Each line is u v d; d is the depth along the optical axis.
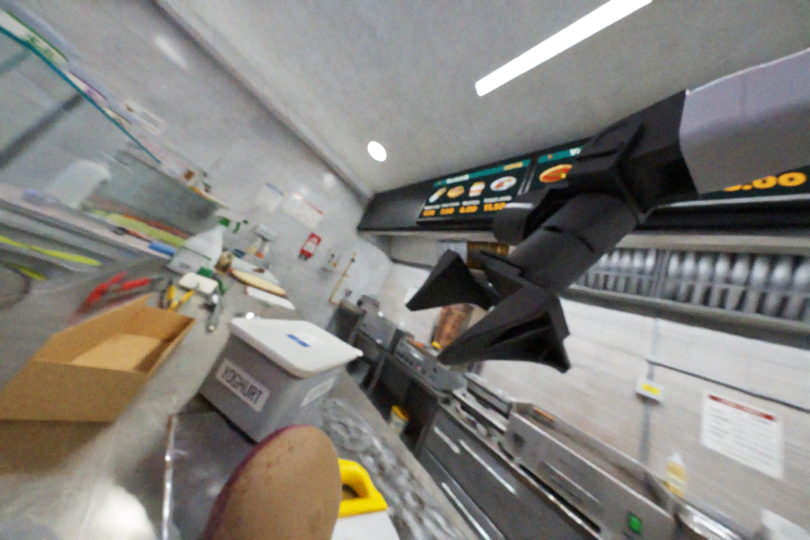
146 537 0.132
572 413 1.448
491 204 1.499
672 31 0.854
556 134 1.389
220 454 0.200
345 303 2.881
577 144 1.345
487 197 1.562
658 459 1.154
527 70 1.166
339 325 3.175
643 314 1.464
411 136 1.959
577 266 0.162
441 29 1.174
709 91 0.133
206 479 0.175
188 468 0.177
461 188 1.828
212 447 0.202
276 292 1.049
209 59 1.888
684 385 1.217
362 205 3.179
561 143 1.425
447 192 1.938
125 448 0.169
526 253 0.175
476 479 1.104
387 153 2.330
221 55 1.881
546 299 0.117
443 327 1.948
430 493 0.281
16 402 0.154
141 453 0.171
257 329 0.288
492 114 1.458
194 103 1.860
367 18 1.285
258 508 0.115
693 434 1.124
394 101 1.712
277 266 2.487
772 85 0.114
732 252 1.136
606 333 1.536
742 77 0.124
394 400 2.217
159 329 0.312
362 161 2.691
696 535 0.684
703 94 0.135
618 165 0.161
